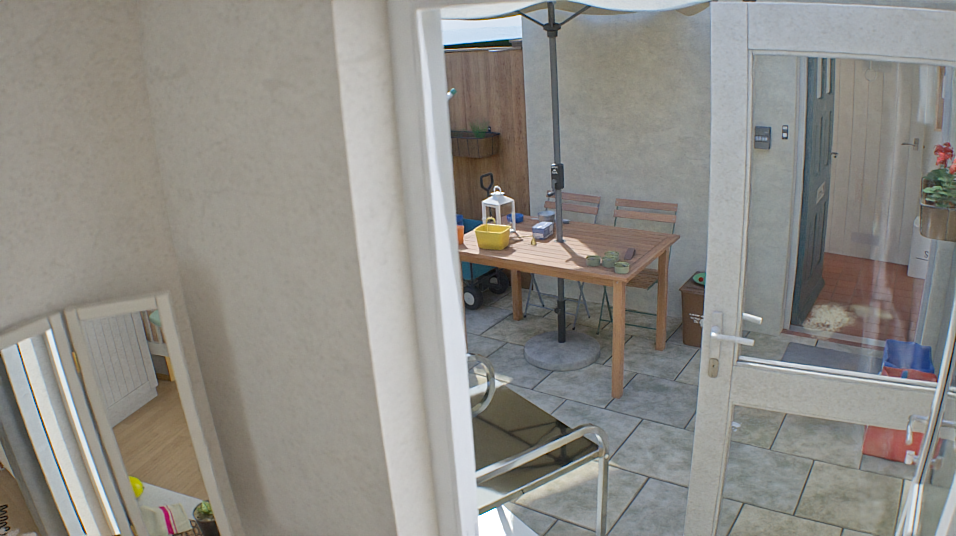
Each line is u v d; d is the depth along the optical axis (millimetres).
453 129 5333
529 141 4966
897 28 1581
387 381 1118
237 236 1197
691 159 4306
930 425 1474
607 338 4484
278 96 1024
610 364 4146
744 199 1950
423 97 1006
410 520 1222
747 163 1912
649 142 4438
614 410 3656
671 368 4035
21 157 1056
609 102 4514
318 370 1175
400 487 1184
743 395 2133
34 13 1026
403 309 1126
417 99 1013
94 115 1161
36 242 1102
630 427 3484
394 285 1100
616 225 4767
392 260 1087
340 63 937
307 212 1064
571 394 3848
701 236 4424
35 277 1108
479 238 4016
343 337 1106
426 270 1107
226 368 1366
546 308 4786
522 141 5009
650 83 4307
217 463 1502
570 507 2925
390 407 1133
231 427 1436
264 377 1287
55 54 1075
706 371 2173
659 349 4256
